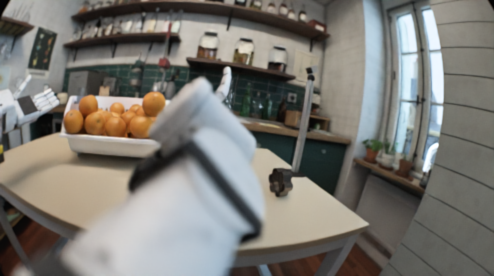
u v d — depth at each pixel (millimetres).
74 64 1109
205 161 99
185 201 76
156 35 1153
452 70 166
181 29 1342
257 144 1100
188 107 140
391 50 1063
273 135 1136
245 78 1566
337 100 1455
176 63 1414
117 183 335
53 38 683
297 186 522
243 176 135
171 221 64
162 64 1029
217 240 76
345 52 1316
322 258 1097
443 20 140
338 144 1260
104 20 1031
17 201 107
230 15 1307
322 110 1686
